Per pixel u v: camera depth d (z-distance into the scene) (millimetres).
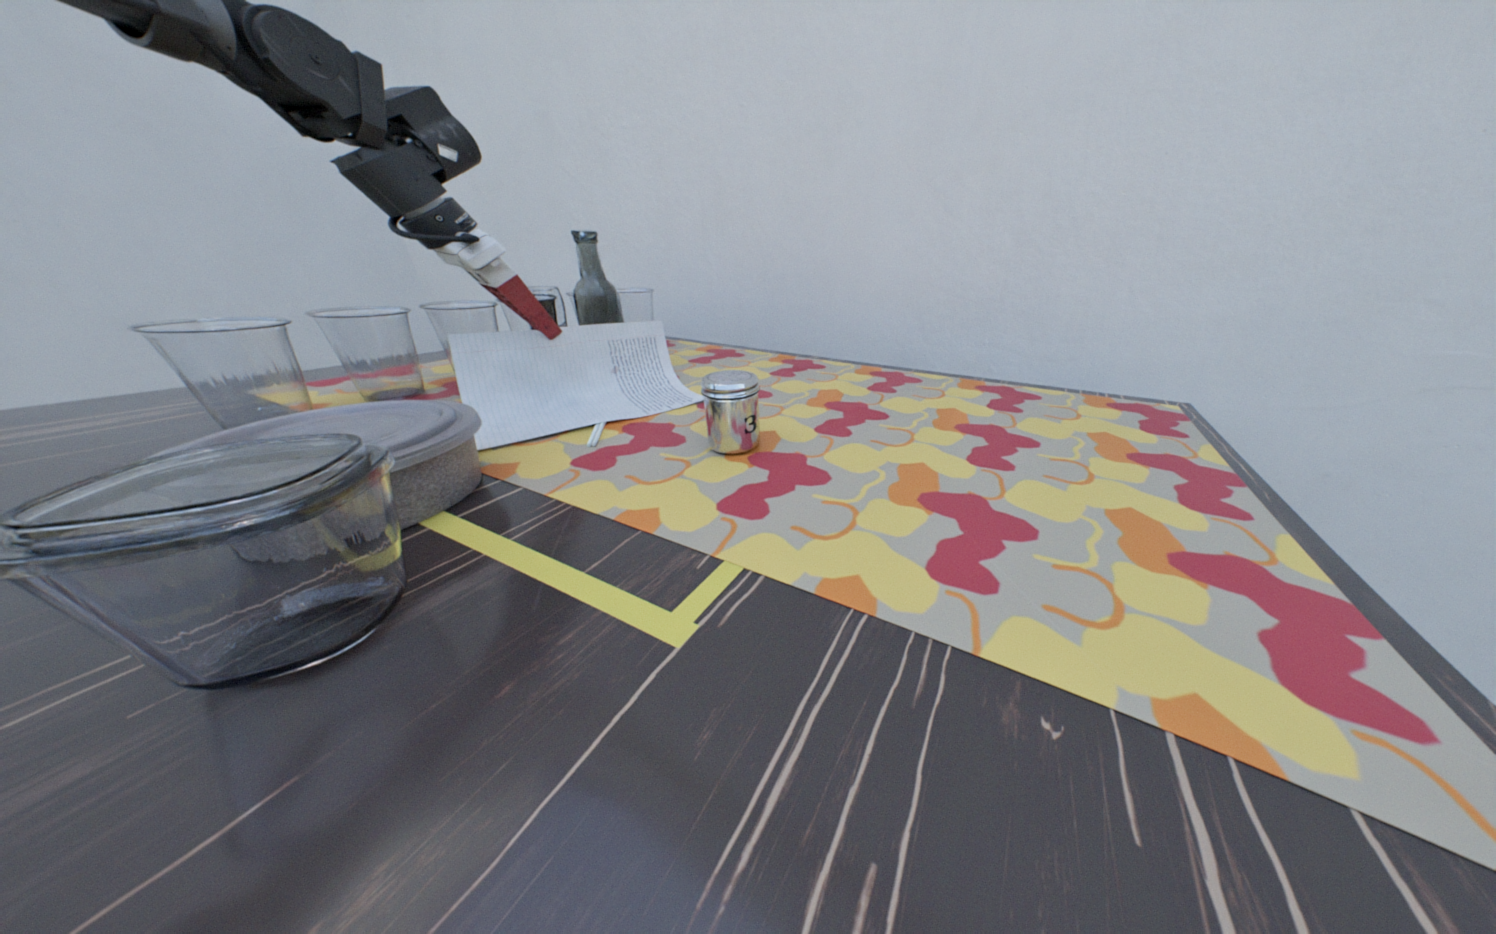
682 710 226
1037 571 325
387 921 163
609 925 159
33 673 257
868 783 198
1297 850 185
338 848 181
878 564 329
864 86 912
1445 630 831
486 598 296
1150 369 869
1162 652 264
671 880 169
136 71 1265
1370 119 669
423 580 311
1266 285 765
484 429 547
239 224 1415
